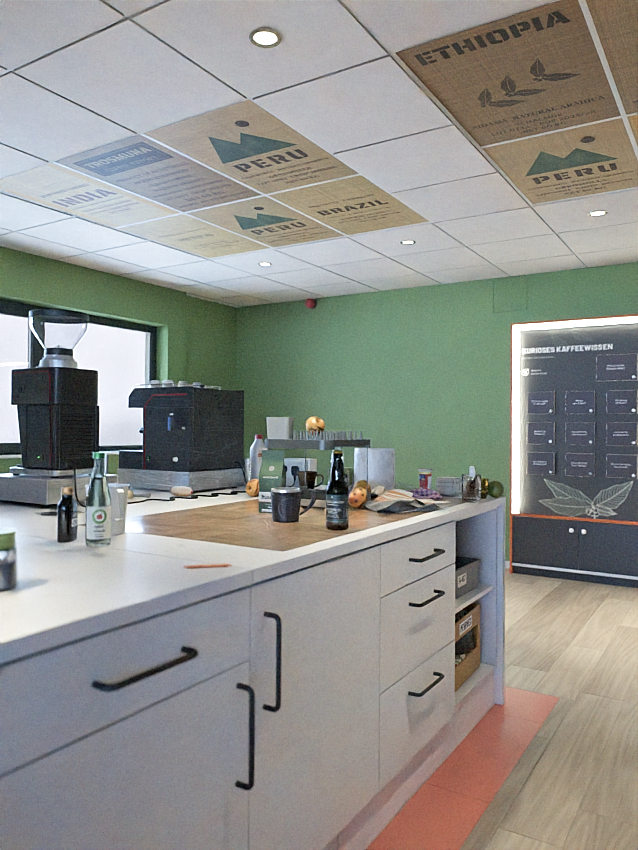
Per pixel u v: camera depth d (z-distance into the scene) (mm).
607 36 2236
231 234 4579
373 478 3004
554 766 2371
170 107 2736
